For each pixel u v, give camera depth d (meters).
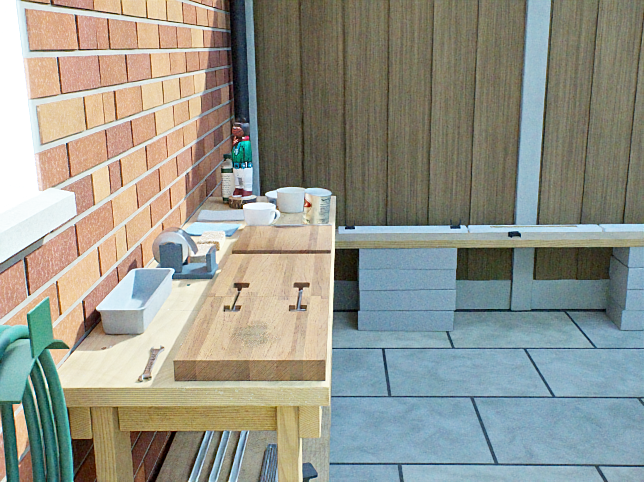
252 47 3.393
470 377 2.958
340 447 2.457
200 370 1.224
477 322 3.539
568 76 3.420
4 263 1.101
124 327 1.425
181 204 2.285
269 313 1.427
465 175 3.556
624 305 3.394
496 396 2.801
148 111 1.920
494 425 2.588
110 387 1.215
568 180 3.551
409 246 3.330
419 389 2.861
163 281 1.575
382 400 2.776
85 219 1.434
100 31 1.535
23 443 1.156
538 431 2.547
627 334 3.378
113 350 1.360
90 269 1.460
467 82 3.447
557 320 3.554
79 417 1.289
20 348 0.865
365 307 3.414
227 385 1.213
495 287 3.681
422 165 3.549
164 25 2.087
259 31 3.400
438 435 2.526
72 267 1.372
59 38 1.311
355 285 3.695
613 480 2.262
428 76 3.444
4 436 1.020
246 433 2.098
